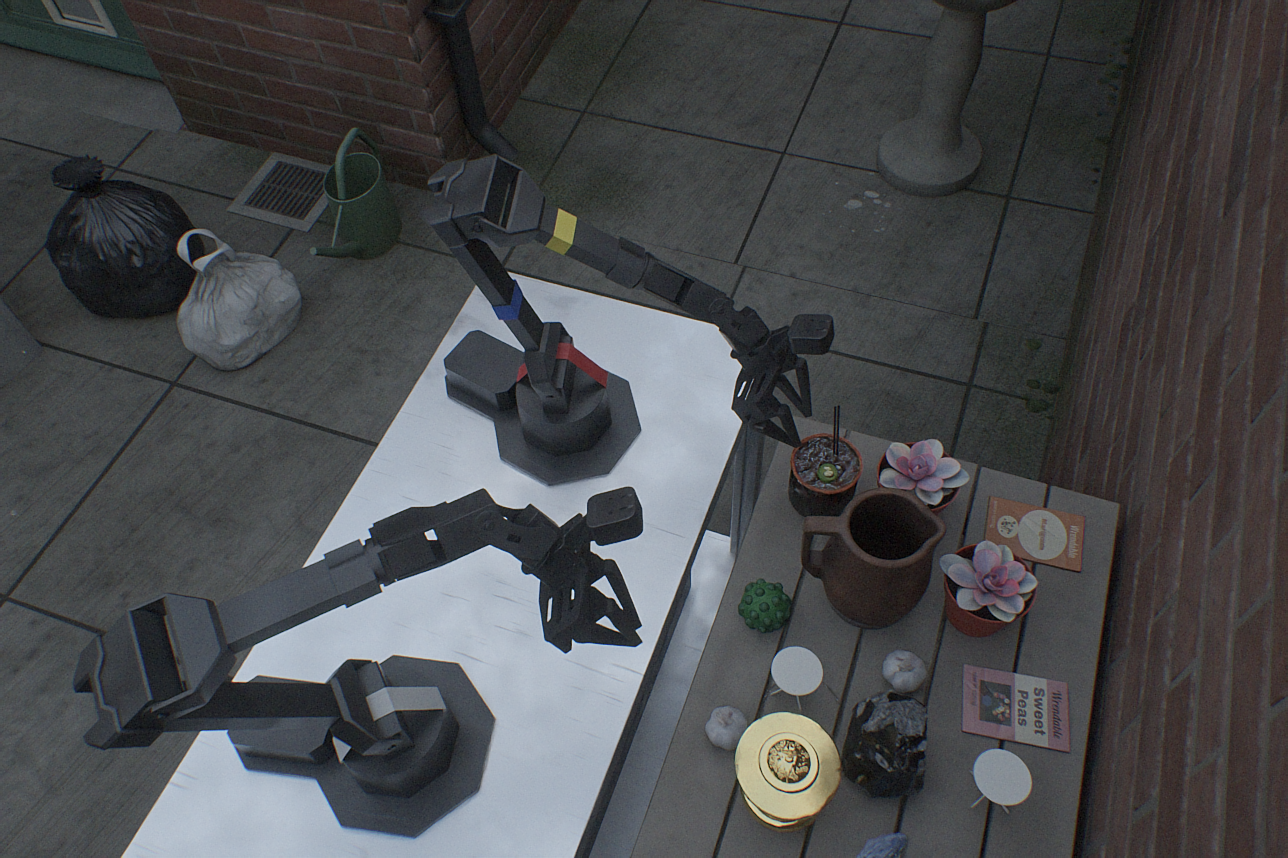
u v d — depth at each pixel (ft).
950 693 4.179
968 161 9.078
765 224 9.094
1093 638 4.275
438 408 4.977
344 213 8.713
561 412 4.576
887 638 4.321
